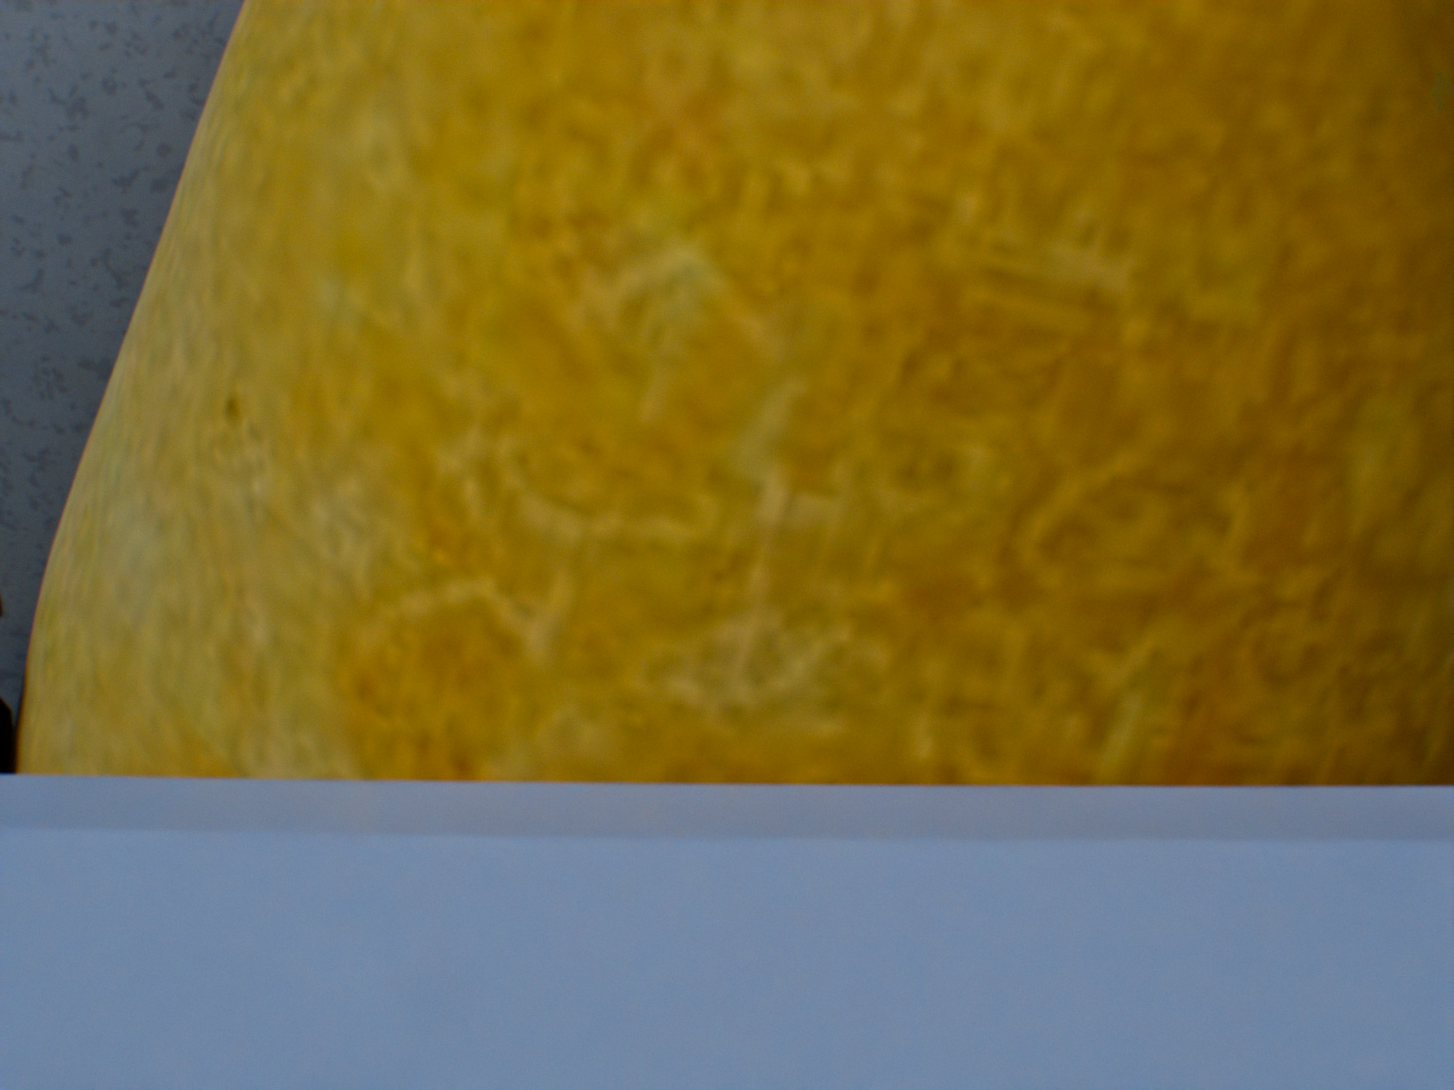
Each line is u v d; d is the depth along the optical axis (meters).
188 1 0.120
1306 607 0.090
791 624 0.088
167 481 0.098
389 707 0.091
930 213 0.083
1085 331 0.085
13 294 0.129
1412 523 0.091
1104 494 0.087
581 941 0.060
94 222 0.126
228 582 0.095
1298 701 0.092
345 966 0.059
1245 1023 0.057
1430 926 0.061
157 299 0.102
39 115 0.124
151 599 0.099
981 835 0.065
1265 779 0.093
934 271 0.084
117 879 0.063
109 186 0.125
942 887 0.063
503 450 0.087
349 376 0.090
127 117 0.123
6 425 0.133
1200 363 0.086
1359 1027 0.057
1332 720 0.093
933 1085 0.055
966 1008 0.058
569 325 0.086
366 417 0.089
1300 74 0.085
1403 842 0.065
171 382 0.098
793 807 0.068
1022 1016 0.058
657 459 0.086
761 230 0.084
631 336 0.085
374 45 0.090
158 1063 0.055
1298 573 0.090
